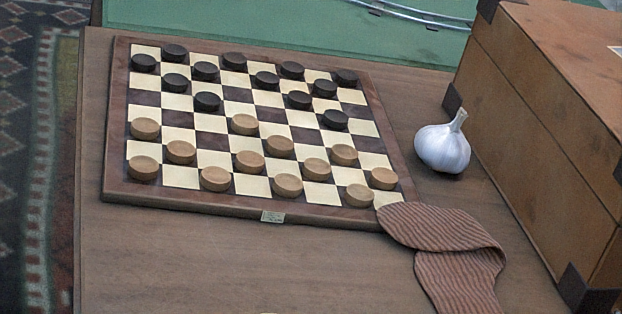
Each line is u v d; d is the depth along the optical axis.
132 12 1.141
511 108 0.932
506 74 0.946
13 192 1.952
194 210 0.789
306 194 0.836
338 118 0.954
